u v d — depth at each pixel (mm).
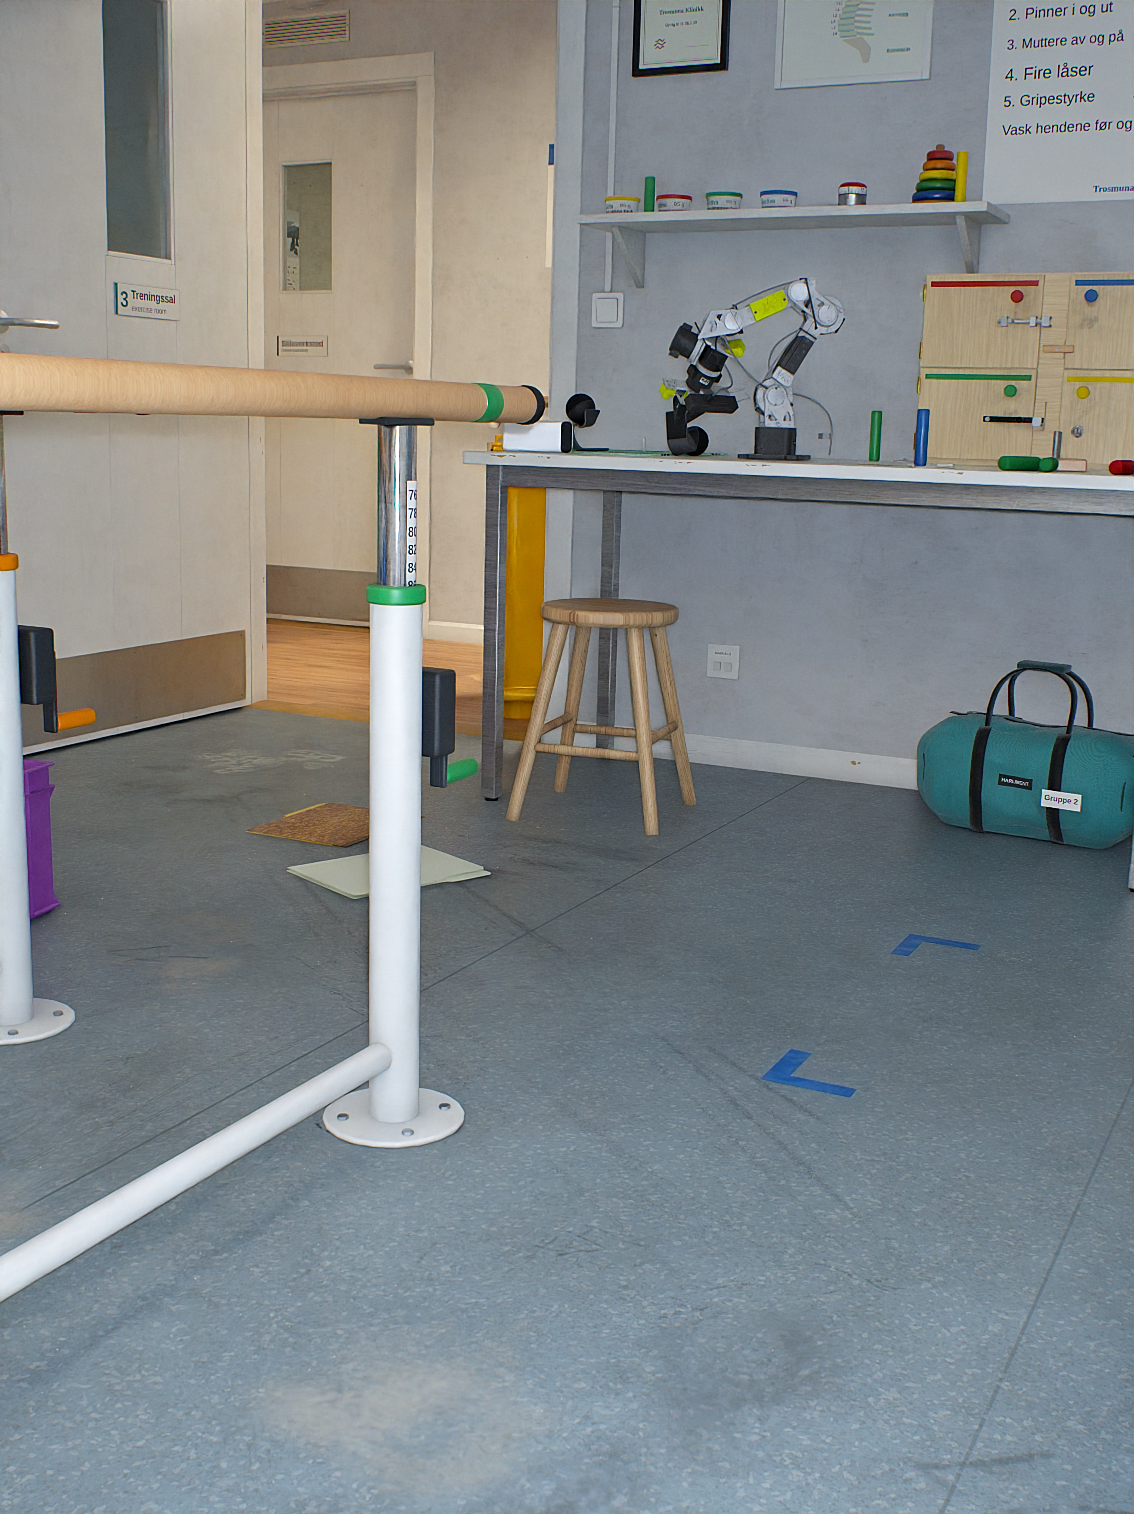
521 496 4499
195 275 4289
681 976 2509
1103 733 3306
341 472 6479
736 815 3564
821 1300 1581
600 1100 2039
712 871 3108
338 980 2449
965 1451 1348
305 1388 1413
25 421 3820
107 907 2778
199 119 4232
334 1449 1330
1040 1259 1669
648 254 3959
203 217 4290
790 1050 2218
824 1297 1586
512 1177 1824
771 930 2751
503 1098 2037
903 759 3877
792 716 3990
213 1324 1509
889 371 3745
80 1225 1474
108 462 4081
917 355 3710
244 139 4400
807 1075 2135
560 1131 1946
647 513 4073
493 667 3569
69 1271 1595
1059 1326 1543
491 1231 1700
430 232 6016
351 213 6264
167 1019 2271
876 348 3749
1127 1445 1361
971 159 3586
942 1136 1959
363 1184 1797
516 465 3417
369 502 6443
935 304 3501
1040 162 3520
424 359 6116
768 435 3473
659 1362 1468
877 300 3730
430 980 2460
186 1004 2331
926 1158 1898
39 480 3881
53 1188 1765
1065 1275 1638
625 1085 2087
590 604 3501
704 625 4054
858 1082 2116
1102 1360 1487
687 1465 1322
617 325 4016
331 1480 1290
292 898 2860
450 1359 1464
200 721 4489
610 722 4124
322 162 6287
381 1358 1462
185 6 4135
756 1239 1698
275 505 6648
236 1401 1391
